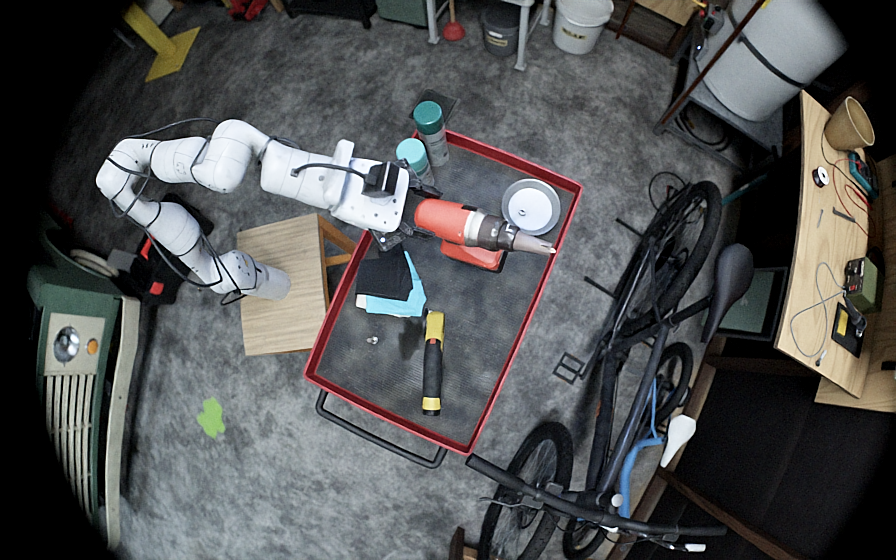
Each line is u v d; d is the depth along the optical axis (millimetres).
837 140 718
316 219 1192
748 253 880
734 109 1479
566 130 1976
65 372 1014
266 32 2095
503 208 1023
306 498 1778
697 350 1847
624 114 1989
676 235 1912
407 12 1880
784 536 805
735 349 1688
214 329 1877
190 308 1891
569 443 1311
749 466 1202
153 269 1613
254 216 1942
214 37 2114
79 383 1127
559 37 1951
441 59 2033
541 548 1072
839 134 695
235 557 1722
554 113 1988
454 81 2014
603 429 1163
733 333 1657
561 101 1996
